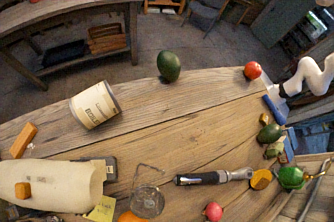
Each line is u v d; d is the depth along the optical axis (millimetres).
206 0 1552
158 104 327
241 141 352
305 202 224
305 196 245
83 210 70
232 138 347
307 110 1213
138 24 1688
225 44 2050
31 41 710
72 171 77
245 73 450
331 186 192
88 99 202
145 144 285
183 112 336
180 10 1971
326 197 177
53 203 59
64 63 954
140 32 1621
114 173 222
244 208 279
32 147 202
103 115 227
